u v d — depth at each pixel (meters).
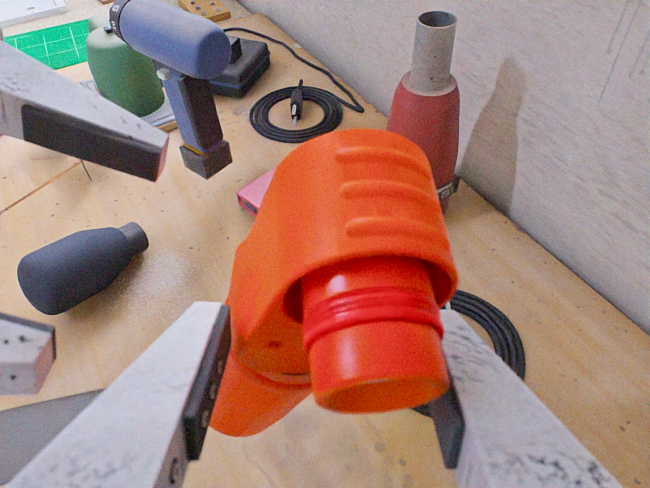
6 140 0.726
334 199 0.083
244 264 0.112
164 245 0.580
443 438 0.084
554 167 0.513
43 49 0.943
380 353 0.073
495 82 0.536
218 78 0.756
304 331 0.085
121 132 0.120
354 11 0.714
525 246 0.560
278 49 0.876
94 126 0.120
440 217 0.089
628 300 0.499
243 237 0.584
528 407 0.081
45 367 0.085
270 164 0.670
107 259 0.505
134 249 0.545
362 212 0.080
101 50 0.656
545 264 0.542
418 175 0.089
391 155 0.087
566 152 0.492
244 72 0.756
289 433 0.430
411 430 0.428
